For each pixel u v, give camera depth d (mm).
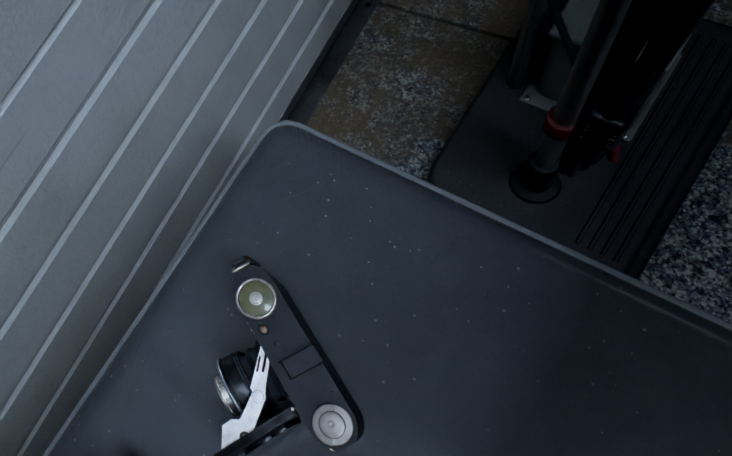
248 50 886
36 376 783
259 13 867
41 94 588
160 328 516
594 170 855
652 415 383
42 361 781
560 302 424
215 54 816
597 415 392
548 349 415
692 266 823
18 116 576
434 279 457
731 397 374
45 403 829
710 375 381
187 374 493
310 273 489
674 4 433
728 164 854
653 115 855
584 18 773
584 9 778
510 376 416
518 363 417
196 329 504
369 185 501
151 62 709
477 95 958
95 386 527
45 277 713
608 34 554
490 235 456
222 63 849
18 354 732
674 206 823
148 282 928
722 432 369
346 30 1145
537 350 417
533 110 915
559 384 405
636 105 524
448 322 442
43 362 783
